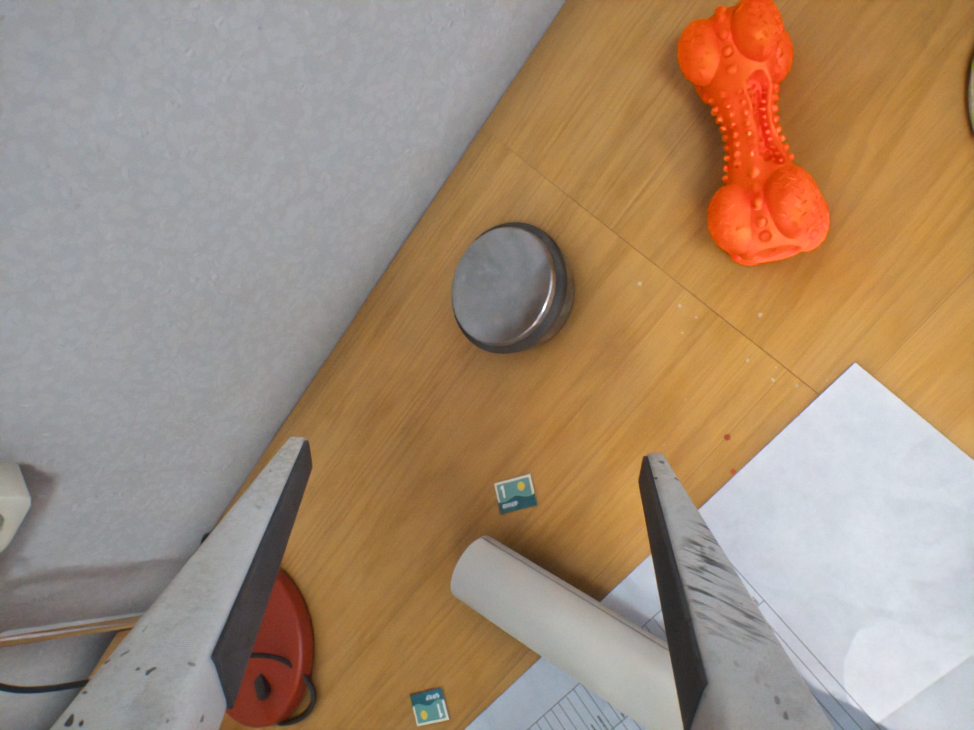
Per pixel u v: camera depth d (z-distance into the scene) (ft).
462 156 1.995
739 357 1.502
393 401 2.037
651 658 1.398
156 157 1.458
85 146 1.357
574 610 1.502
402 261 2.079
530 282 1.652
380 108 1.724
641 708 1.370
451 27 1.697
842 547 1.350
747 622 0.428
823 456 1.386
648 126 1.682
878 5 1.426
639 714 1.377
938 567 1.261
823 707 1.337
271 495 0.515
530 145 1.868
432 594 1.882
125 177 1.445
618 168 1.714
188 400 1.971
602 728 1.575
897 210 1.365
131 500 2.096
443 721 1.817
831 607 1.349
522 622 1.534
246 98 1.495
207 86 1.427
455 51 1.751
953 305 1.296
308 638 2.084
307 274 1.936
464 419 1.888
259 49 1.443
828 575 1.358
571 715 1.619
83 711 0.366
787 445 1.425
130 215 1.506
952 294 1.299
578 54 1.816
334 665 2.049
